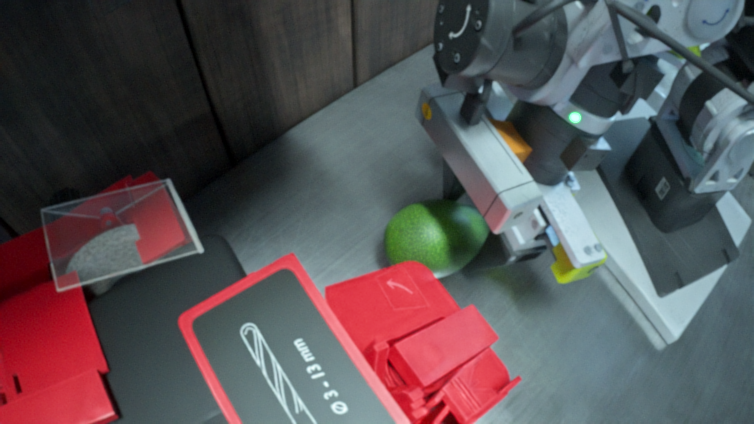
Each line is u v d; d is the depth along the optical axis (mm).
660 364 302
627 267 331
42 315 167
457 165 248
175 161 356
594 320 327
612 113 222
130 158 318
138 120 301
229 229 375
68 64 228
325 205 385
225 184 398
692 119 257
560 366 310
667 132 311
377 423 155
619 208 356
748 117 218
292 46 362
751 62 202
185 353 172
